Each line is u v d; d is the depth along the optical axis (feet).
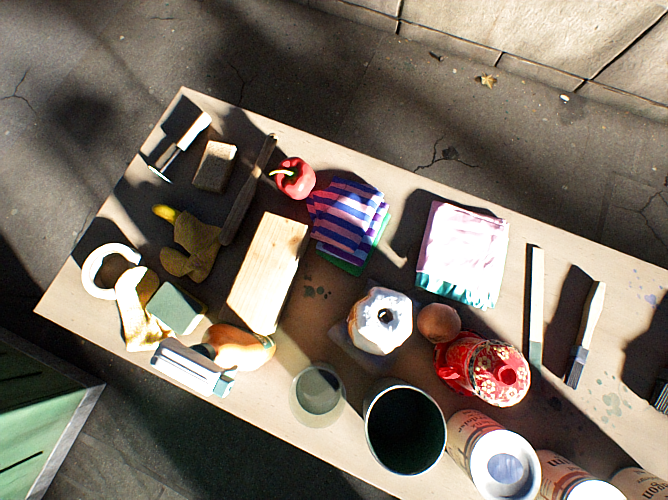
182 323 1.674
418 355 1.716
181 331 1.663
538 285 1.796
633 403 1.639
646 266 1.831
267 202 1.967
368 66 5.283
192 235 1.801
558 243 1.874
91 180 4.779
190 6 5.691
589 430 1.608
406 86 5.166
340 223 1.818
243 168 2.032
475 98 5.089
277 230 1.608
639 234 4.450
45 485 3.626
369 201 1.838
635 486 1.425
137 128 5.014
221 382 0.882
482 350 1.337
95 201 4.685
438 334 1.531
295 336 1.750
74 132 5.010
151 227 1.932
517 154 4.810
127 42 5.487
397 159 4.810
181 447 3.806
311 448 1.603
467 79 5.190
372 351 1.531
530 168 4.745
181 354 0.905
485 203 1.948
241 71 5.287
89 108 5.128
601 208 4.561
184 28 5.554
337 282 1.828
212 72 5.289
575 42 4.430
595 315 1.714
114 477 3.728
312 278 1.836
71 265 1.874
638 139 4.857
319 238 1.845
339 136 4.930
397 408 1.636
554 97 5.079
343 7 5.393
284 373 1.700
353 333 1.568
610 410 1.632
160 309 1.695
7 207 4.677
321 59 5.334
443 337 1.519
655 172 4.704
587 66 4.661
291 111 5.063
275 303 1.513
